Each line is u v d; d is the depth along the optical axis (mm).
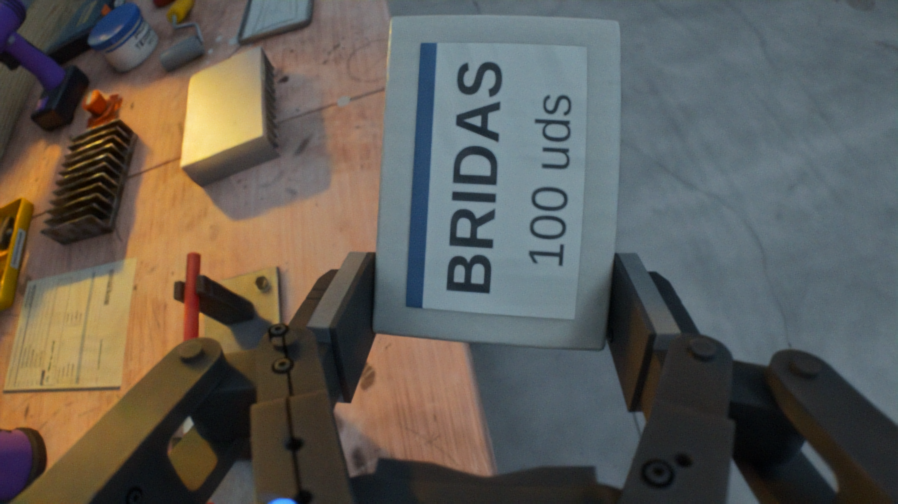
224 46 601
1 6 505
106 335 421
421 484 57
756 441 67
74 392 398
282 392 73
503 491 54
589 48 106
